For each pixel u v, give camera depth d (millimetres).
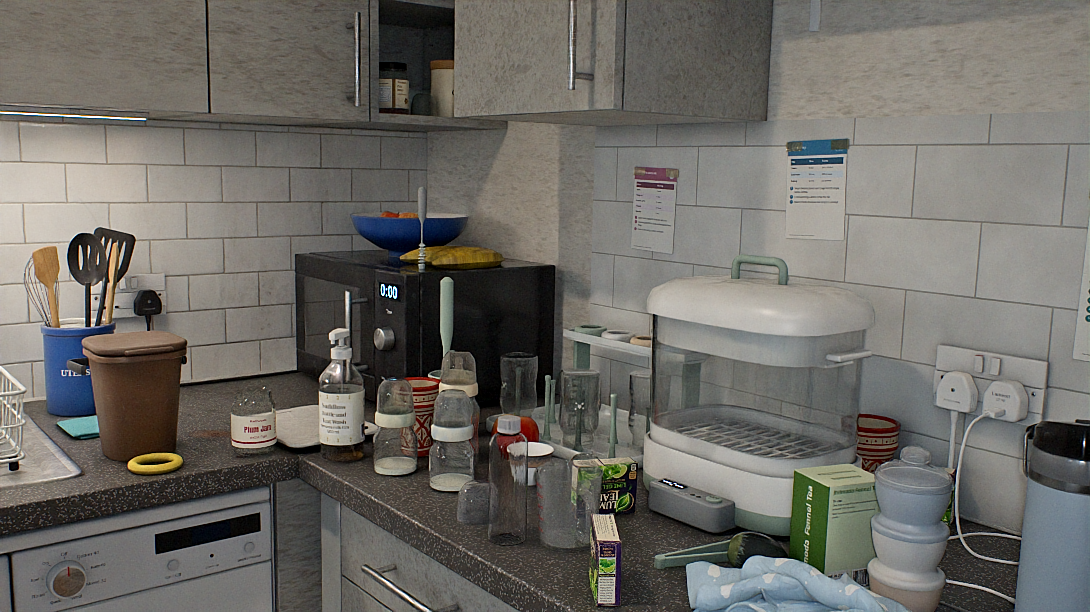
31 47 1487
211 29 1652
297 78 1758
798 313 1176
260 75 1715
